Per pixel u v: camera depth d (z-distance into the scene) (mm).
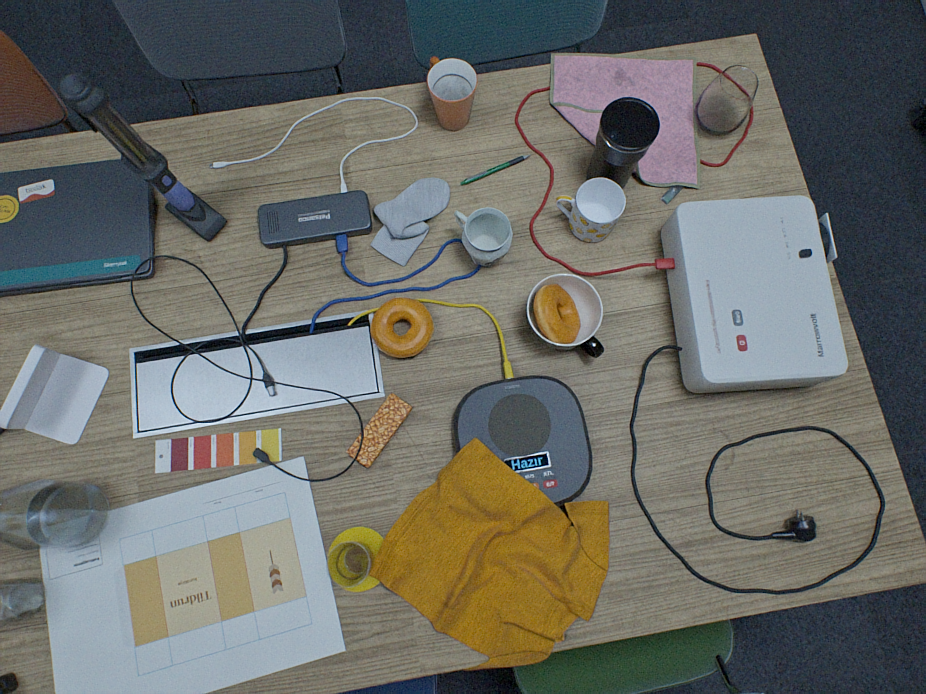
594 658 1179
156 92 1995
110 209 1066
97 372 1018
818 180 1930
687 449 995
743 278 957
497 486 941
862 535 965
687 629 1191
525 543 943
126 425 1001
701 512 972
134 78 2007
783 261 964
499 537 955
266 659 918
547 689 1169
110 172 1082
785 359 926
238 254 1072
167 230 1082
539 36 1327
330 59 1338
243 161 1110
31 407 983
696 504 975
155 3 1182
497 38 1310
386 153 1119
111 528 961
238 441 994
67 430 995
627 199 1100
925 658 1605
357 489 978
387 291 1051
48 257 1044
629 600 941
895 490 981
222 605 936
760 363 925
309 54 1317
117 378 1019
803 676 1594
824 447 997
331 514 969
